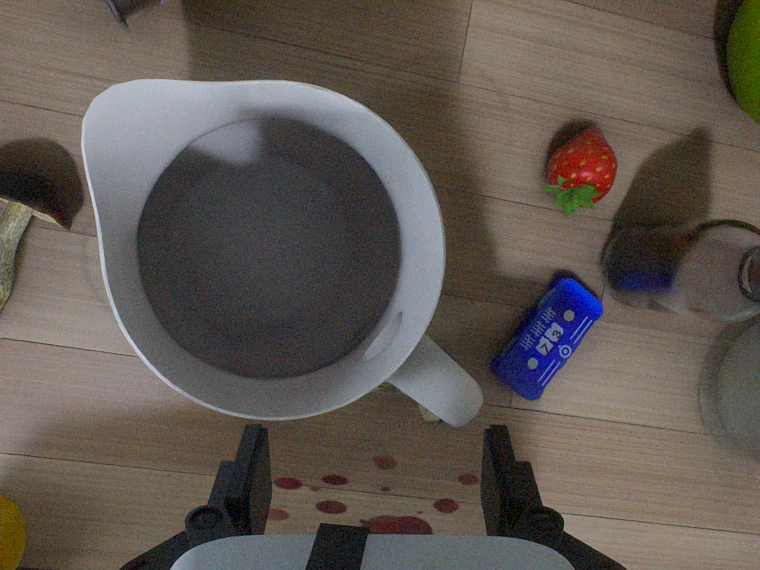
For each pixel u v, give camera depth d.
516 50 0.322
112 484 0.301
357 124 0.198
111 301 0.178
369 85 0.310
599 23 0.328
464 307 0.325
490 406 0.331
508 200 0.326
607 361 0.340
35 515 0.296
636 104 0.334
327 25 0.305
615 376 0.341
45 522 0.297
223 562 0.175
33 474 0.295
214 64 0.298
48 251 0.290
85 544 0.300
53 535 0.298
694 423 0.351
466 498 0.331
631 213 0.338
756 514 0.361
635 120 0.335
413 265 0.212
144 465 0.303
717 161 0.344
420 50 0.314
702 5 0.338
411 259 0.214
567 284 0.324
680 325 0.346
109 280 0.179
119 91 0.176
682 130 0.340
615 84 0.332
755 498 0.360
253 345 0.294
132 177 0.194
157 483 0.304
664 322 0.344
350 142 0.214
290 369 0.276
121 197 0.191
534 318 0.322
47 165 0.288
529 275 0.330
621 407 0.343
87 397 0.297
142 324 0.192
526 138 0.325
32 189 0.258
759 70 0.304
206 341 0.283
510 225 0.327
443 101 0.317
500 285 0.328
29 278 0.290
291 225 0.304
